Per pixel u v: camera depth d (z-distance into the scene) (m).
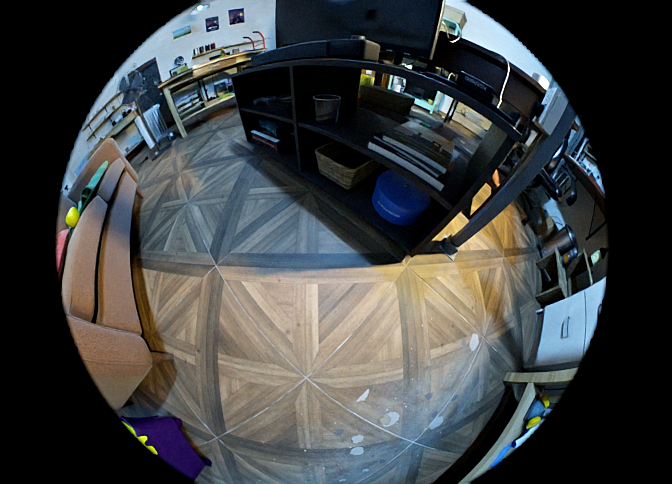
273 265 0.507
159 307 0.379
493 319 0.420
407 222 0.516
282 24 0.234
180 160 0.851
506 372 0.283
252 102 0.622
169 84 0.505
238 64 1.167
